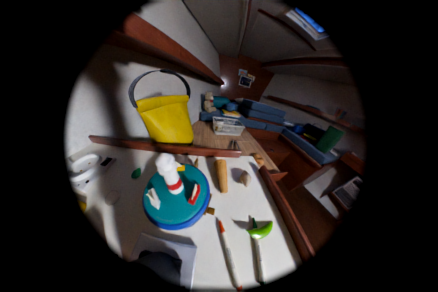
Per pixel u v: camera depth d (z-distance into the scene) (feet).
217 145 1.928
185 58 1.176
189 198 0.281
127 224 0.231
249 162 0.800
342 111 2.068
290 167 2.982
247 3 0.977
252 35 2.536
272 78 5.514
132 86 0.410
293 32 1.634
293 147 2.971
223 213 0.394
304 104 3.840
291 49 2.498
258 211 0.414
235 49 3.545
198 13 1.484
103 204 0.243
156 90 1.322
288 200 2.445
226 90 6.022
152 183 0.308
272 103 5.688
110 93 0.643
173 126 0.825
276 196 0.465
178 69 1.696
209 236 0.289
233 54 4.192
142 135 1.159
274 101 5.522
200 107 3.325
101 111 0.591
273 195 0.492
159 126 0.709
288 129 3.598
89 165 0.334
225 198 0.473
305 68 2.857
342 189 1.757
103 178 0.345
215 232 0.307
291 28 1.509
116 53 0.533
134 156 0.581
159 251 0.183
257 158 1.624
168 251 0.192
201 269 0.173
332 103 2.599
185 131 0.982
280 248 0.237
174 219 0.220
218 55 4.484
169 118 0.787
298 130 3.063
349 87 1.848
